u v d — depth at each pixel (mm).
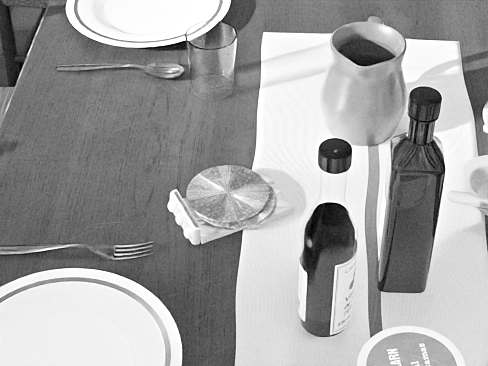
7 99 1881
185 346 1100
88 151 1328
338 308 1069
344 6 1618
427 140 1034
